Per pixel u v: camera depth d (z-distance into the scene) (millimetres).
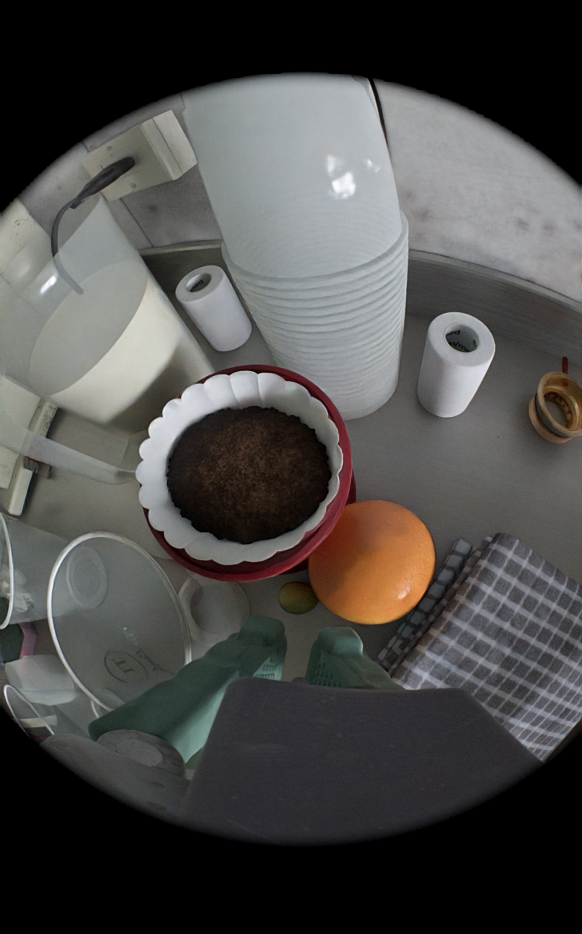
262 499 177
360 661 112
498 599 153
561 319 201
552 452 224
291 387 181
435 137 114
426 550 169
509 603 151
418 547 167
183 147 150
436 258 214
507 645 142
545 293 189
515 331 243
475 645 148
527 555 157
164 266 306
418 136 119
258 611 234
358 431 260
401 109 97
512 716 121
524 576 153
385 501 193
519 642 140
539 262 175
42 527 297
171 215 244
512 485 225
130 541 133
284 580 238
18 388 278
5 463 281
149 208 234
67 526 289
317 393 181
